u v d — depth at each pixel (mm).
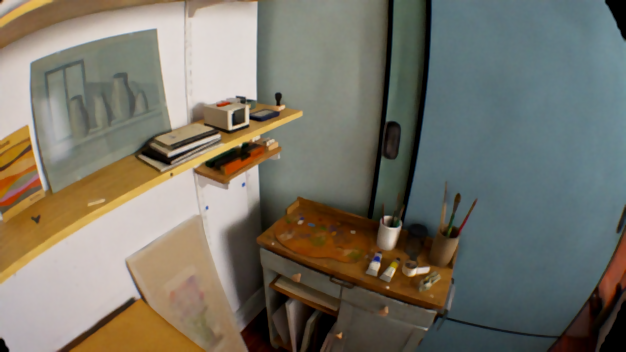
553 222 774
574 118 625
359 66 1055
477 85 806
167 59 818
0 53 278
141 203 867
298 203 1306
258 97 1337
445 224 976
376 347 1026
